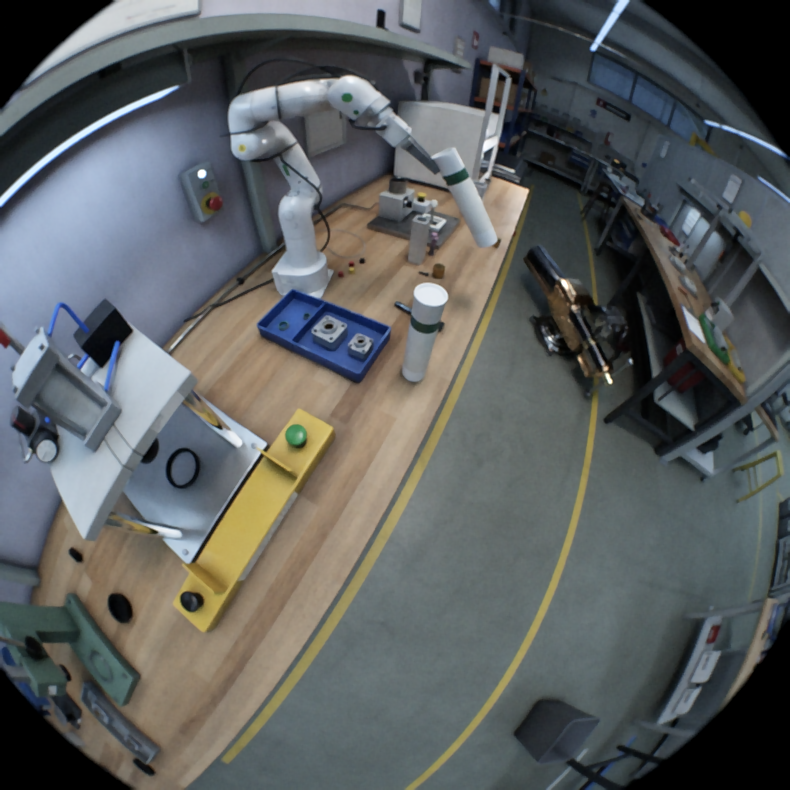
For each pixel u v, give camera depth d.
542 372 1.738
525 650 0.918
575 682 0.743
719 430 0.910
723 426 0.872
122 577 0.373
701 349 0.788
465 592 1.110
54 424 0.260
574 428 1.539
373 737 0.674
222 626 0.367
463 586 1.126
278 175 0.749
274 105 0.338
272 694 0.786
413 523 1.285
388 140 0.409
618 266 2.623
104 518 0.230
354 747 0.627
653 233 1.471
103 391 0.272
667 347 1.398
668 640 0.691
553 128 3.625
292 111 0.354
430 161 0.445
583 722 0.435
